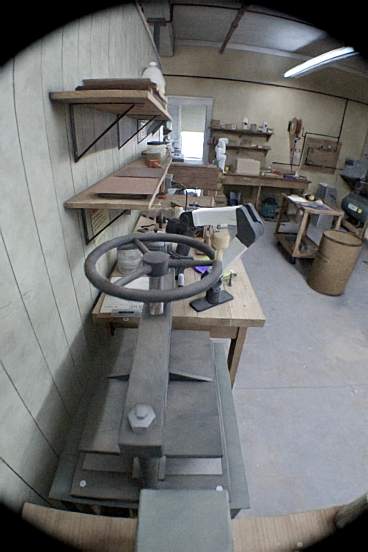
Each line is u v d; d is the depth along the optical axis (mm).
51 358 711
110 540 432
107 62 1000
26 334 581
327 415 1577
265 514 1094
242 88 4463
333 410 1608
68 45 625
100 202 747
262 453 1367
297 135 4725
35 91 524
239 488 591
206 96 4544
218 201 4967
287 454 1361
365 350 2108
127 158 1580
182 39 3955
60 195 725
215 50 4108
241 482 603
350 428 1492
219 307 1047
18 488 498
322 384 1795
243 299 1108
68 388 831
